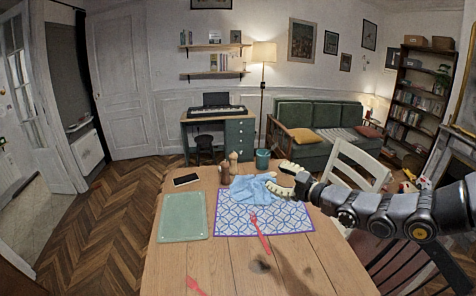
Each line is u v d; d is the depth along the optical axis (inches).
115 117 84.40
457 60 37.96
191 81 87.52
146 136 95.93
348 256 19.55
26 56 31.52
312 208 29.02
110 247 44.92
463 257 24.96
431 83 60.88
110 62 70.99
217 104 91.70
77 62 60.50
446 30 40.94
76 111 64.22
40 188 61.96
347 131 97.96
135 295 32.82
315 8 77.61
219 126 102.30
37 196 56.06
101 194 67.61
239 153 93.87
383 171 26.40
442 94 50.79
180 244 22.51
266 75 93.11
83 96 69.19
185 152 88.01
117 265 39.77
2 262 11.33
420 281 27.05
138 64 77.07
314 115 95.30
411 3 54.91
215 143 106.91
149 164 93.45
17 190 51.83
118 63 72.92
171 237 23.26
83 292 28.06
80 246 41.58
